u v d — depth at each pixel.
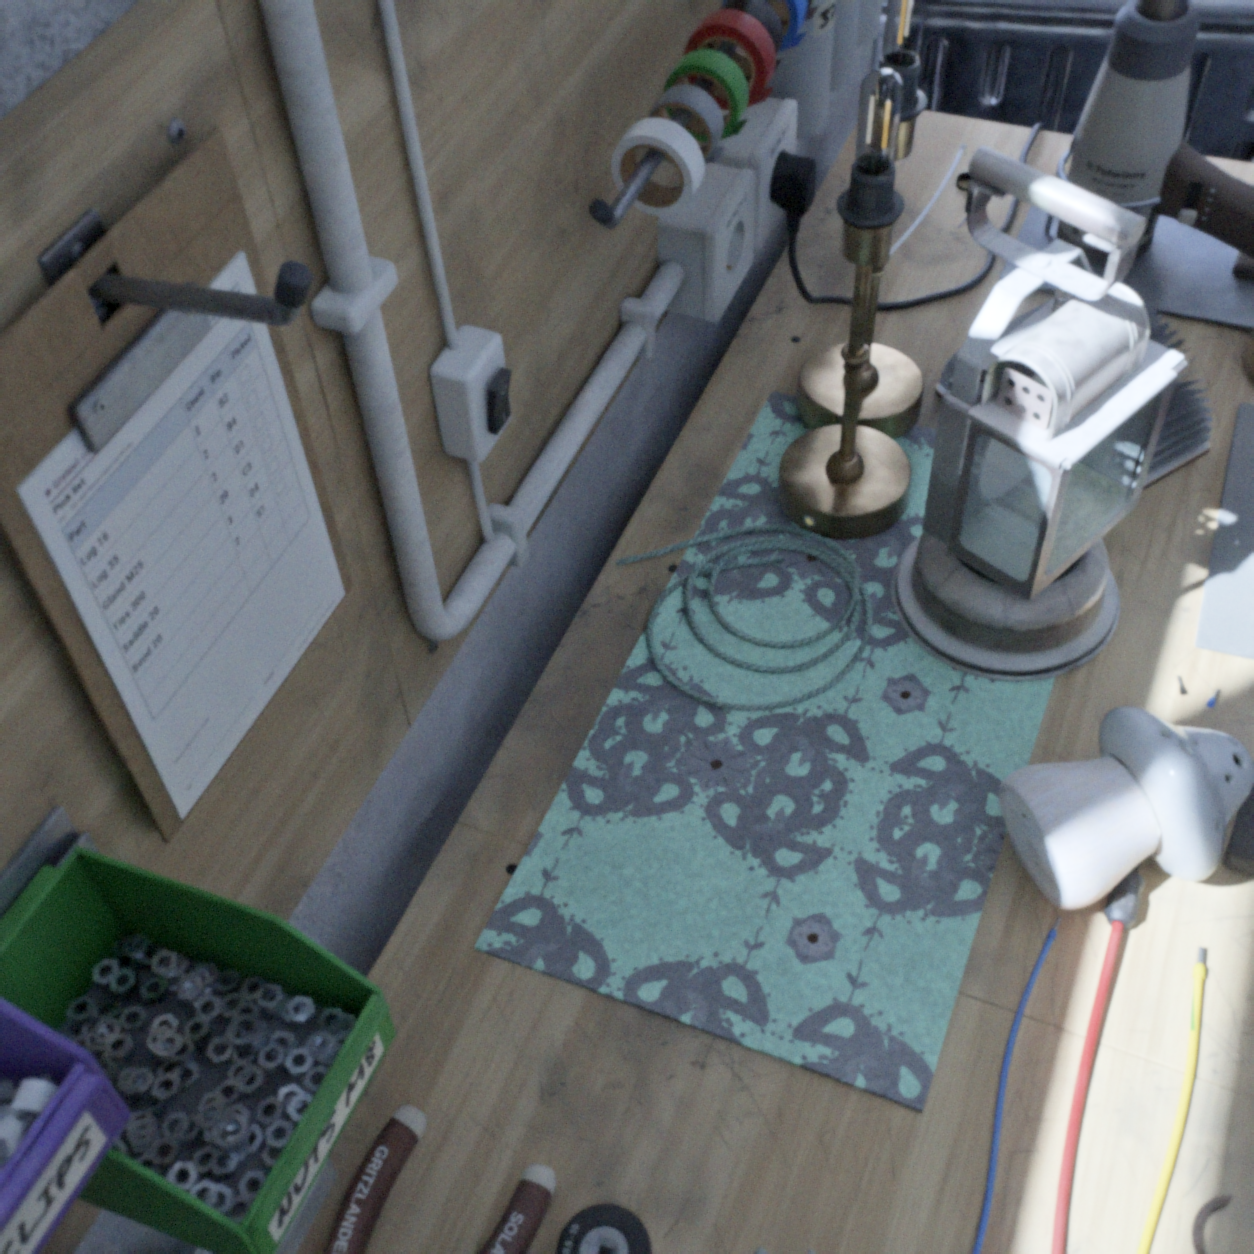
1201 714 1.064
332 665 0.846
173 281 0.613
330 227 0.699
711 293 1.165
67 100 0.557
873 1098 0.898
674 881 0.987
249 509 0.702
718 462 1.236
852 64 1.321
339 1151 0.888
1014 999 0.934
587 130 0.975
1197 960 0.943
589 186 1.002
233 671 0.726
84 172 0.568
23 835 0.638
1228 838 1.002
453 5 0.781
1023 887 0.982
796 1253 0.845
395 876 1.060
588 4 0.929
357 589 0.849
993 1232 0.850
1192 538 1.167
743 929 0.963
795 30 1.047
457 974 0.954
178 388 0.630
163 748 0.690
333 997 0.666
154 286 0.566
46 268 0.559
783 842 1.003
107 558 0.617
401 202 0.782
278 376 0.695
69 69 0.569
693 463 1.236
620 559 1.165
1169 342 1.308
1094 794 0.922
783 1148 0.881
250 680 0.743
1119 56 1.240
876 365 1.260
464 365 0.854
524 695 1.202
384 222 0.771
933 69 1.804
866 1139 0.883
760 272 1.505
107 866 0.651
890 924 0.964
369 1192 0.845
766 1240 0.850
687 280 1.167
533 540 1.129
